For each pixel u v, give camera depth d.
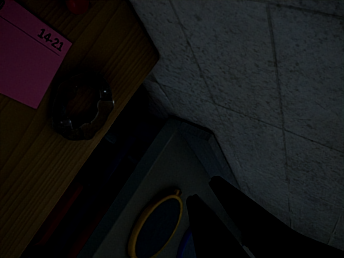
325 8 0.233
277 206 0.821
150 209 0.644
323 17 0.242
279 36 0.289
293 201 0.706
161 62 0.477
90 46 0.352
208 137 0.605
